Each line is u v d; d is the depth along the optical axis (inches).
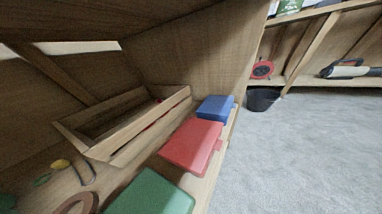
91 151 6.20
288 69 47.17
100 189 7.43
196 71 13.93
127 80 20.71
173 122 13.32
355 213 14.99
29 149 12.60
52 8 5.45
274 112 37.66
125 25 9.86
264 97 40.50
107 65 17.22
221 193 19.38
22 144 12.08
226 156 25.65
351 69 34.07
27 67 11.13
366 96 37.66
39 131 12.91
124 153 8.24
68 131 8.44
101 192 7.25
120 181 7.72
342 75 35.74
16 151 11.86
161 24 11.50
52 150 12.10
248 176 21.14
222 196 18.97
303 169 20.75
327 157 21.99
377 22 31.03
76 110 15.35
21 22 6.27
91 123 13.64
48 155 11.44
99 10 6.46
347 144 23.72
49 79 12.56
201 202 5.95
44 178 8.94
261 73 45.95
